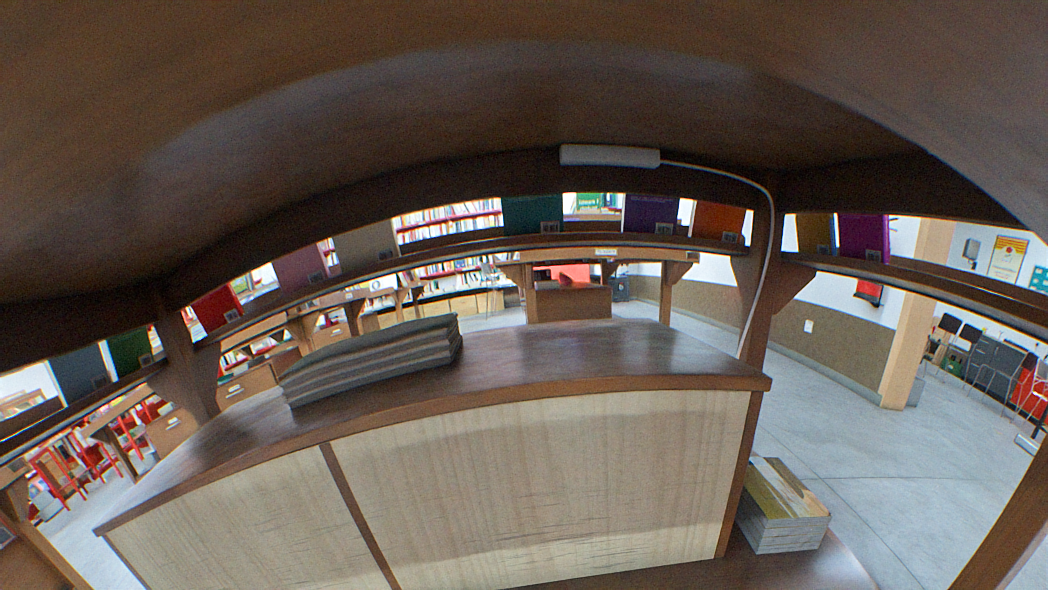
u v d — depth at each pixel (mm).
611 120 311
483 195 478
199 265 355
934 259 1017
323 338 3054
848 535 869
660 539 571
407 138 278
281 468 355
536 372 391
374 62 110
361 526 446
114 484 2054
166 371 467
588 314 2058
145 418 2241
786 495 622
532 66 165
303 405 425
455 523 478
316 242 450
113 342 305
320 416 365
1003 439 1765
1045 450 222
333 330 3032
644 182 500
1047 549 856
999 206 155
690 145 393
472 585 568
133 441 1994
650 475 482
